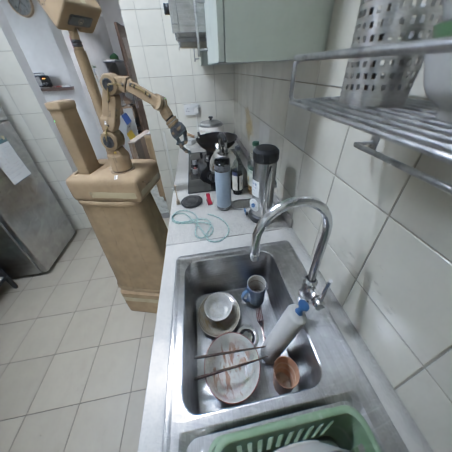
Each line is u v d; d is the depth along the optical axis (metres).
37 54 3.071
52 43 3.032
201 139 1.614
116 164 1.008
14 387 1.228
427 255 0.355
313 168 0.688
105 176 1.022
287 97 0.822
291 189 0.880
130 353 1.350
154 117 1.912
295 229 0.885
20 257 1.745
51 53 3.090
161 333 0.571
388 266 0.437
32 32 2.936
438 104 0.200
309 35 0.535
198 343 0.727
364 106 0.285
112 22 3.842
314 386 0.464
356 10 0.446
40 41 3.000
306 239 0.794
